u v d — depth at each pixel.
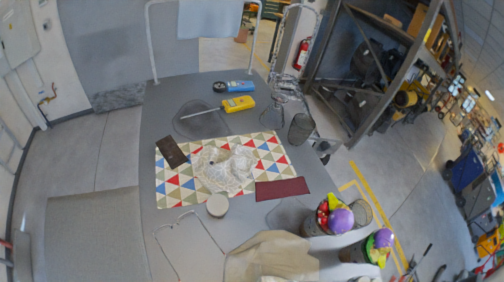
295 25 1.726
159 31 1.272
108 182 1.140
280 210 0.456
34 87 0.899
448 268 0.627
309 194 0.498
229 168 0.468
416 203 1.337
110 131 1.474
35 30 0.546
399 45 2.450
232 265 0.334
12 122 0.721
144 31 1.208
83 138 1.349
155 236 0.358
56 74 1.018
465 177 1.196
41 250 0.512
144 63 1.447
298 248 0.375
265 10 5.258
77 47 0.959
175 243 0.358
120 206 1.034
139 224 0.988
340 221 0.271
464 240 0.797
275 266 0.341
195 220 0.407
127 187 1.155
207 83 0.805
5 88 0.536
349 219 0.268
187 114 0.651
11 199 0.542
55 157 1.113
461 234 0.893
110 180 1.156
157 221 0.385
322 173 0.555
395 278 0.755
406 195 1.410
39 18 0.503
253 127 0.652
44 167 0.995
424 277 0.697
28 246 0.430
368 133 1.894
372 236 0.281
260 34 4.065
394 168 1.667
